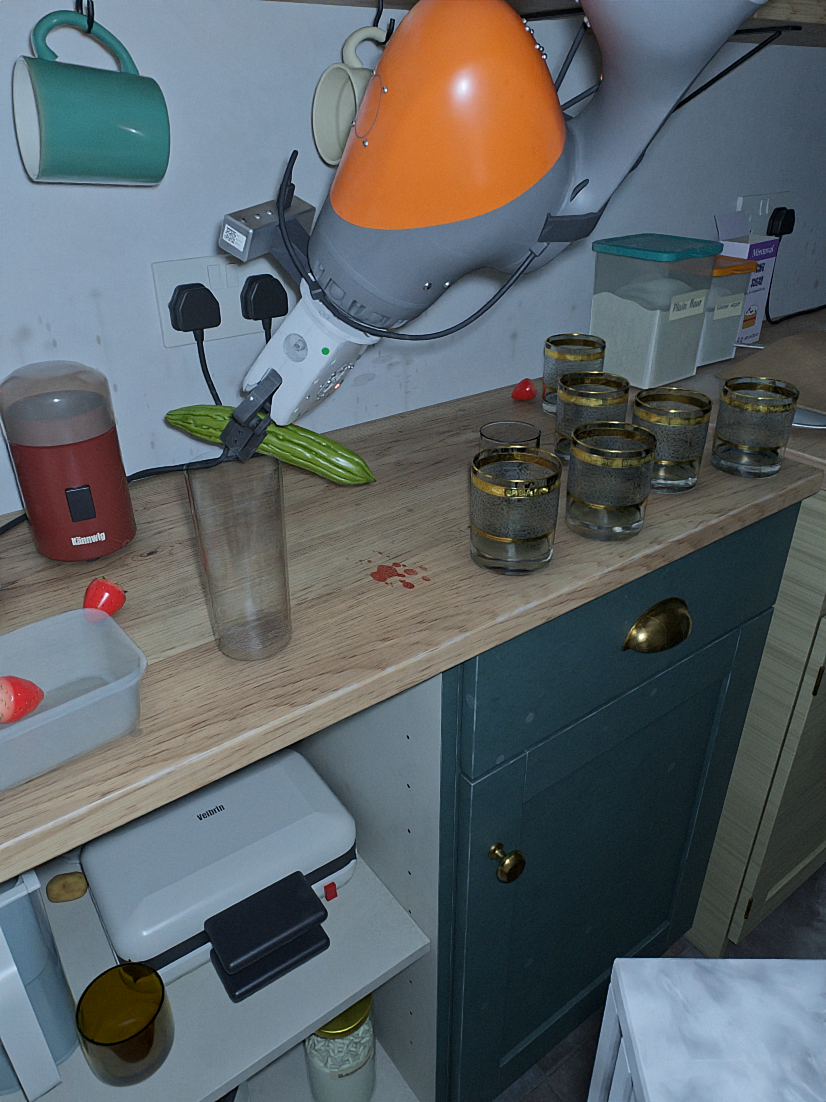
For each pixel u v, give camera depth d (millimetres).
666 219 1232
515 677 704
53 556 707
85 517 687
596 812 927
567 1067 1188
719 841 1236
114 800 476
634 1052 312
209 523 783
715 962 343
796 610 1007
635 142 474
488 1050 989
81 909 895
